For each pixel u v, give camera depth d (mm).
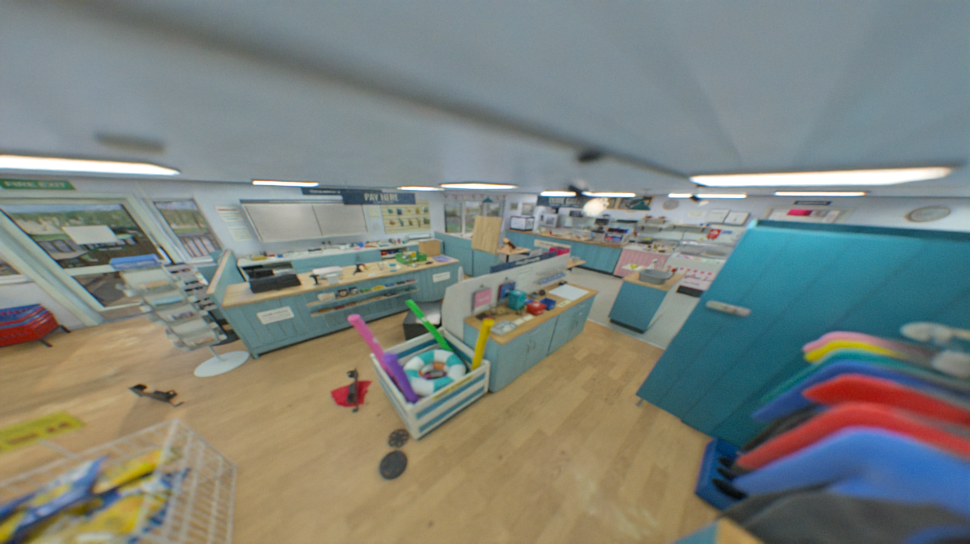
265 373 2269
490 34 175
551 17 157
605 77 234
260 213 3358
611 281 4959
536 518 1285
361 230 4361
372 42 187
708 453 1569
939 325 911
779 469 741
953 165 644
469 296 1886
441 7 150
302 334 2650
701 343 1510
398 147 607
